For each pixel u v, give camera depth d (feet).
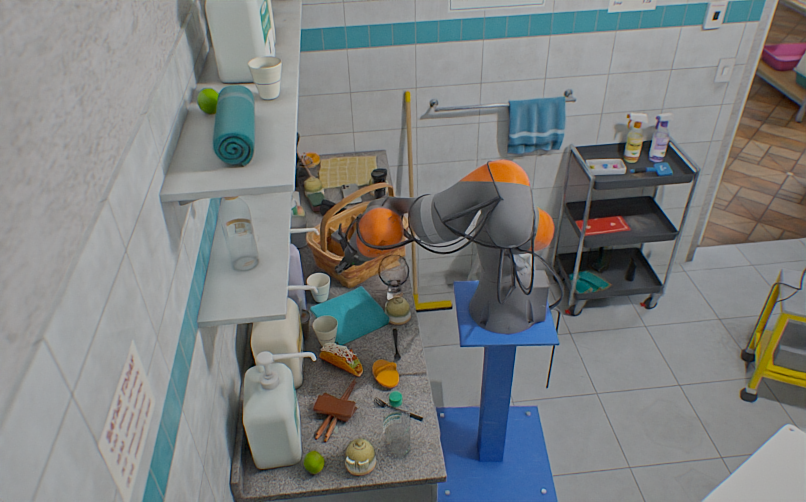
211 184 4.226
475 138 10.378
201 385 4.812
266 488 5.626
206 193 4.174
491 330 7.283
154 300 3.880
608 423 9.599
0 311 2.268
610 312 11.455
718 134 10.781
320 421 6.170
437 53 9.470
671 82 10.122
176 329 4.288
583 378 10.291
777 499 5.477
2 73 2.420
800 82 17.137
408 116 9.890
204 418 4.816
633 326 11.165
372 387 6.478
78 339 2.796
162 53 4.651
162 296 4.045
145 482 3.462
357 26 9.119
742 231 13.195
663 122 9.987
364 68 9.498
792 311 8.663
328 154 10.243
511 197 5.292
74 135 3.016
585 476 8.920
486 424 8.598
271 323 6.146
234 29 5.202
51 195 2.731
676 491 8.699
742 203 13.981
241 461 5.642
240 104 4.573
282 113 5.023
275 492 5.593
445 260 11.836
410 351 6.847
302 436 6.041
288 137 4.707
